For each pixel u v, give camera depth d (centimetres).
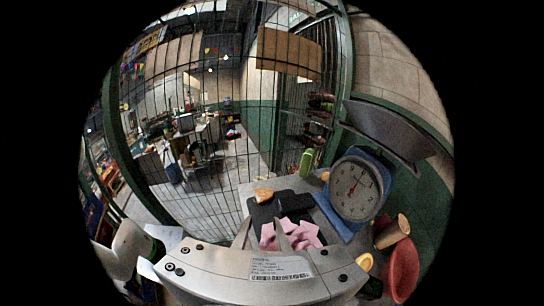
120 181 109.5
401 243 11.7
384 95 20.3
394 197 26.2
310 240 23.8
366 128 16.9
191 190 148.9
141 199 32.0
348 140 50.7
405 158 10.0
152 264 19.0
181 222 103.4
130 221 15.6
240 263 5.1
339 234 26.9
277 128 149.7
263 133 199.5
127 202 91.2
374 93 24.9
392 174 14.4
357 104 15.2
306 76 32.2
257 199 38.8
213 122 212.9
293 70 29.7
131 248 10.1
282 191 43.5
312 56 25.8
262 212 35.3
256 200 39.1
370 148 24.1
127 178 22.8
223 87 398.2
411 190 16.8
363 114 15.3
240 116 504.5
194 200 134.6
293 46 22.1
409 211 16.5
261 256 6.0
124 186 117.3
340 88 44.2
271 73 114.8
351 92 33.9
